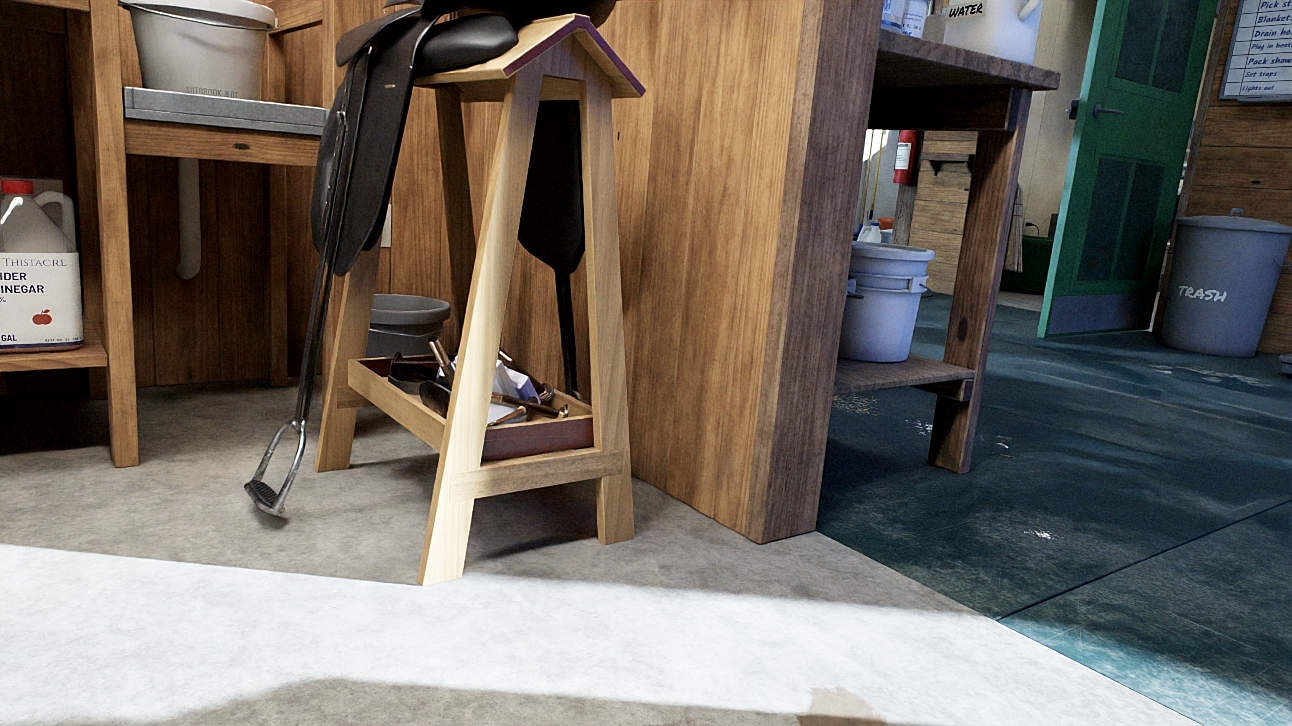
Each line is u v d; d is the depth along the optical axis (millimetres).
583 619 1189
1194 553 1603
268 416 1948
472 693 1006
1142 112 3981
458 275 1718
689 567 1372
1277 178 4021
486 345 1218
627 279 1736
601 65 1222
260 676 1006
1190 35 4077
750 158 1433
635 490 1681
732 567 1384
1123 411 2678
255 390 2140
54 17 1812
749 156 1438
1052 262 3859
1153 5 3831
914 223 5604
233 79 1723
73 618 1094
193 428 1829
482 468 1257
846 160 1396
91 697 947
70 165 1916
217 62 1693
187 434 1790
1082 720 1054
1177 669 1191
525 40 1170
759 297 1436
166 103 1504
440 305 2285
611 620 1192
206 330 2144
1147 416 2639
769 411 1433
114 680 979
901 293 1848
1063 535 1635
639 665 1090
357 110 1382
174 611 1128
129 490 1491
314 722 934
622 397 1379
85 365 1535
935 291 5508
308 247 2244
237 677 1001
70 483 1501
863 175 8962
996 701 1078
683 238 1586
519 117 1173
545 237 1624
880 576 1397
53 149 1891
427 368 1608
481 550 1371
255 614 1135
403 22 1351
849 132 1386
